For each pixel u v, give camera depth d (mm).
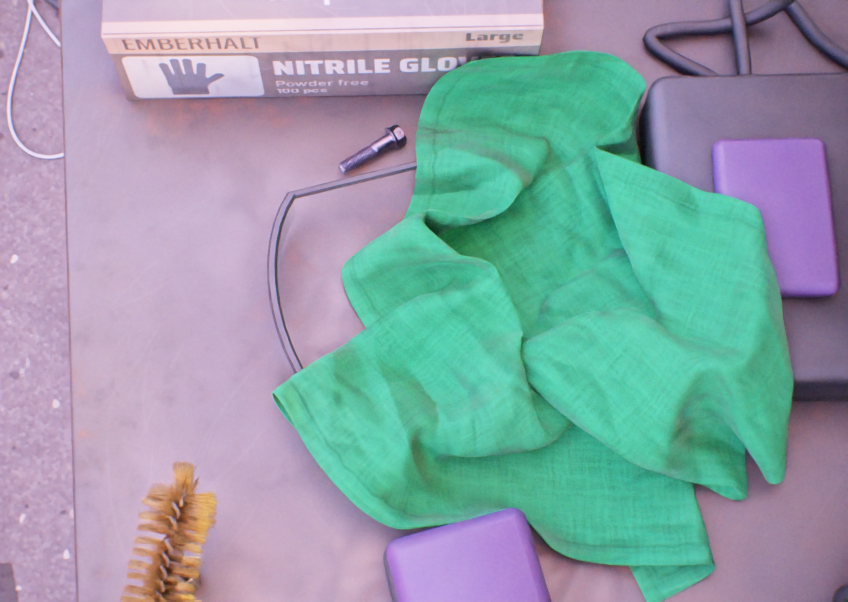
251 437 899
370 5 886
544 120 956
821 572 876
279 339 917
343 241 934
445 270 907
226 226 937
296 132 955
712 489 889
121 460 896
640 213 886
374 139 954
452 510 869
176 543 789
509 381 852
